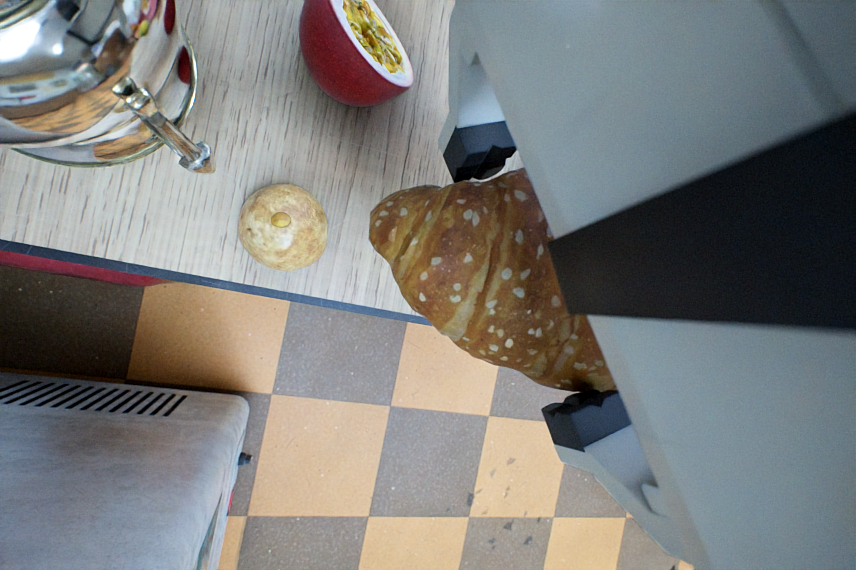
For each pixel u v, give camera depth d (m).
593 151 0.051
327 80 0.179
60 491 0.418
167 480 0.476
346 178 0.218
